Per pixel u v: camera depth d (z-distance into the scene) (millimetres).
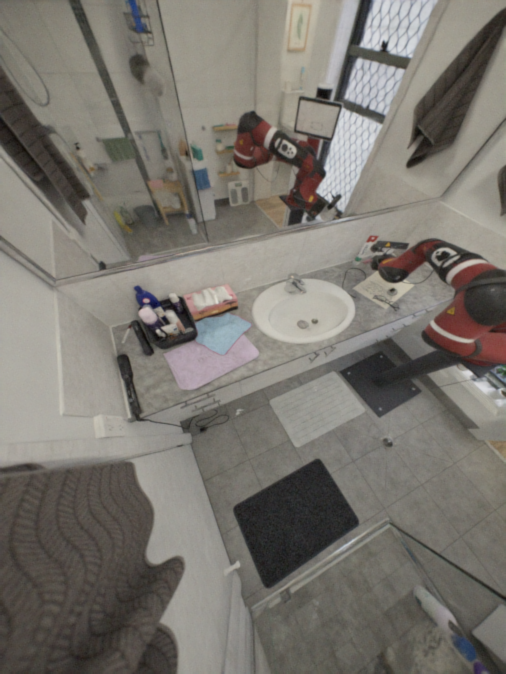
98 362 724
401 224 1143
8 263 542
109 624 301
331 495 1257
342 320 1044
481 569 1119
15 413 389
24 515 274
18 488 272
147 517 464
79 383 581
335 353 1372
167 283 857
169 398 795
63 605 243
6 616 196
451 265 557
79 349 652
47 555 265
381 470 1338
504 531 1205
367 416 1509
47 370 506
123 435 646
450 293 1151
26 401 420
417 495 1277
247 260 921
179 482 937
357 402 1550
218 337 912
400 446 1415
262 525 1173
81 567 278
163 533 657
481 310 452
